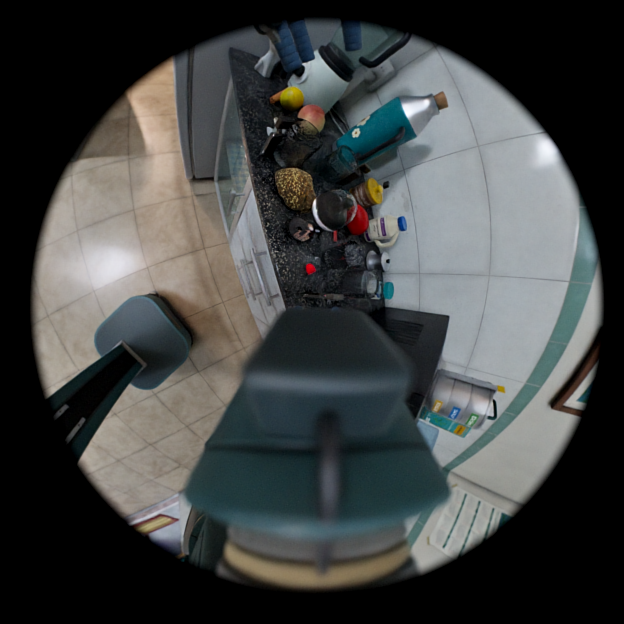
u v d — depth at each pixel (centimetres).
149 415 56.1
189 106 19.7
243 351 104.1
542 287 16.3
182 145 34.3
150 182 45.3
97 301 36.8
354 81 23.8
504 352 28.9
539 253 15.1
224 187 70.0
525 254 18.5
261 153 21.7
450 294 41.4
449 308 43.1
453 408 23.2
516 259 21.0
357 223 37.1
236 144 43.0
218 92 19.4
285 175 24.1
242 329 102.3
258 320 86.0
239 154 45.5
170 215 59.7
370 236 46.1
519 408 23.4
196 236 73.4
